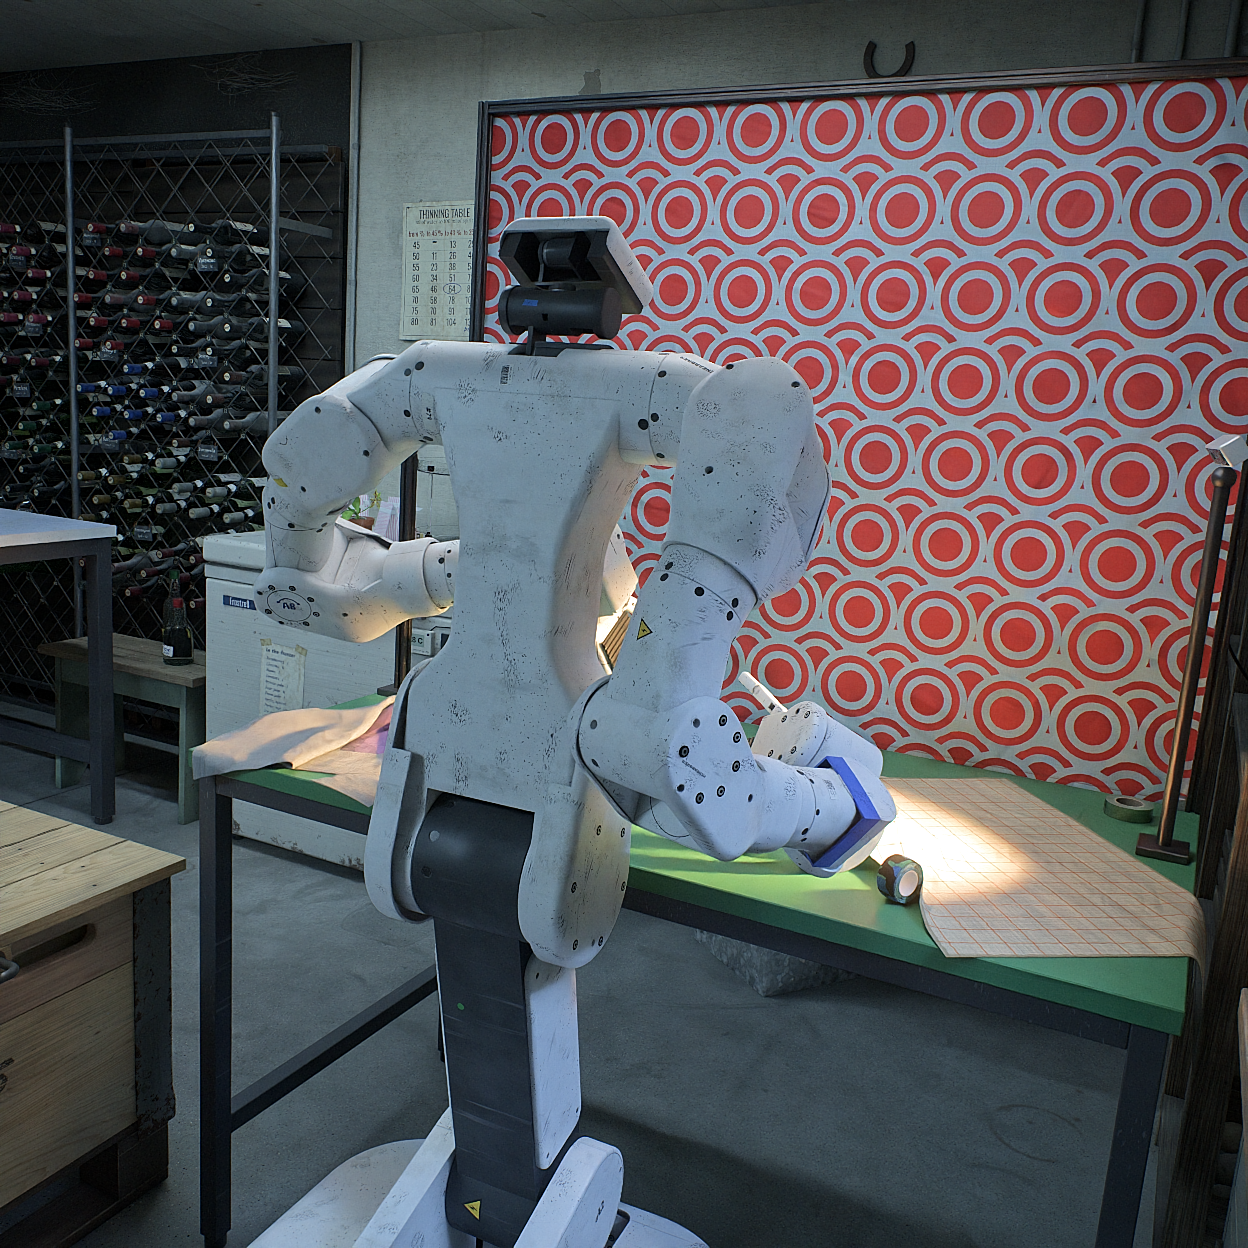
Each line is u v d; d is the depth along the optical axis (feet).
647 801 3.317
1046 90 5.312
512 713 3.550
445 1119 4.302
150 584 12.649
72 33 11.939
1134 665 5.483
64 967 5.486
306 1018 7.991
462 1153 4.112
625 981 8.796
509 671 3.550
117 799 11.759
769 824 3.299
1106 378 5.366
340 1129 6.836
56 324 12.731
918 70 9.289
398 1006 6.931
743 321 6.113
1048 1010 3.758
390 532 10.504
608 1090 7.400
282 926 9.298
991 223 5.497
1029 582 5.645
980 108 5.448
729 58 9.947
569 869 3.425
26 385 12.964
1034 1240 6.303
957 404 5.681
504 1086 3.894
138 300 11.776
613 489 3.573
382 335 11.921
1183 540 5.315
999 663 5.763
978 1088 7.703
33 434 14.017
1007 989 3.778
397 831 3.691
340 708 6.165
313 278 12.001
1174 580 5.355
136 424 13.418
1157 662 5.436
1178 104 5.084
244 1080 7.245
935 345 5.690
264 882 10.077
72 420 12.627
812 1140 7.035
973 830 4.968
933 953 3.871
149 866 5.817
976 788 5.538
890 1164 6.860
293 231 12.029
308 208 11.905
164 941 6.018
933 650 5.902
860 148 5.720
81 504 13.991
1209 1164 4.949
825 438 6.002
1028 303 5.472
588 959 3.639
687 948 9.394
